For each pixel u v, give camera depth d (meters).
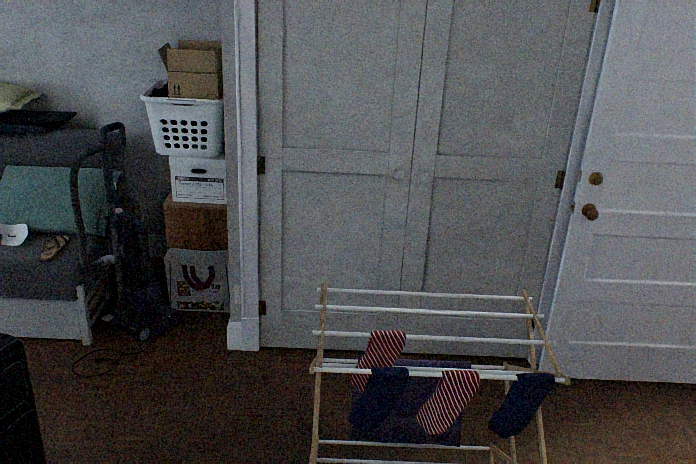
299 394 3.198
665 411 3.210
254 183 3.088
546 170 3.070
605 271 3.131
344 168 3.074
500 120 2.981
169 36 3.741
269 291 3.361
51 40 3.756
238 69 2.854
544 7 2.772
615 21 2.634
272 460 2.812
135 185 4.131
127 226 3.244
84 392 3.138
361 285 3.354
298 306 3.410
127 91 3.878
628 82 2.739
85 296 3.353
